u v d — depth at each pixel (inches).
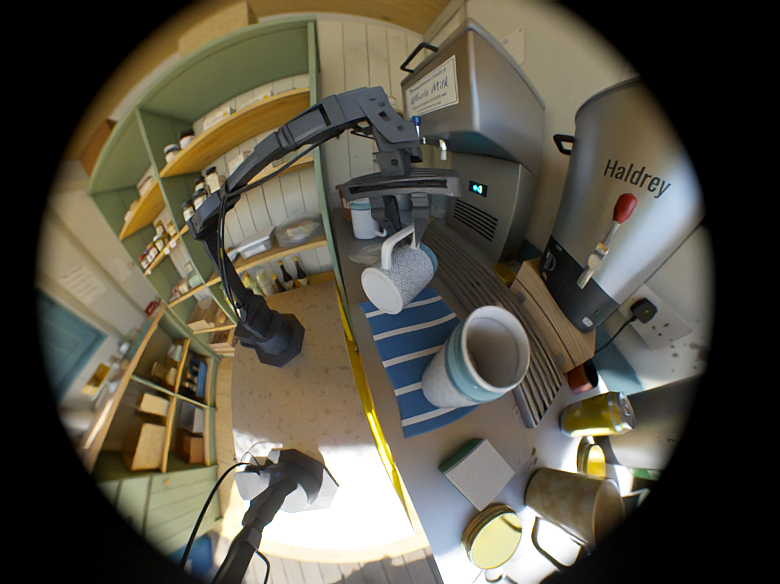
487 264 14.22
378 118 3.00
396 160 4.95
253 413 8.99
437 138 8.68
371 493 3.87
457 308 10.35
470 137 5.63
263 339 13.43
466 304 9.90
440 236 18.38
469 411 5.11
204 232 5.55
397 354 8.26
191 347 24.10
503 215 11.04
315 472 5.24
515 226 10.91
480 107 2.53
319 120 3.04
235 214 21.49
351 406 11.70
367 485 4.70
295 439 8.08
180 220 7.94
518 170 6.28
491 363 5.17
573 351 2.84
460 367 3.53
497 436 3.24
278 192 23.22
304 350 16.14
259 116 6.10
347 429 9.82
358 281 12.88
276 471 3.27
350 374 14.25
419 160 7.19
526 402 3.55
